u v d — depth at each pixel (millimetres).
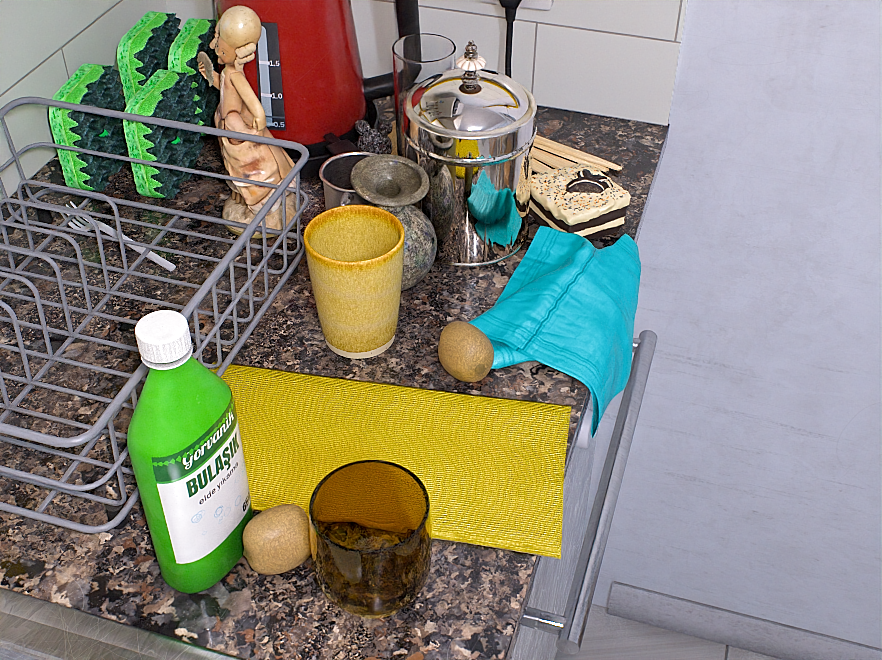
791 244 1271
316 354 925
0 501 801
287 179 911
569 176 1059
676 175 1259
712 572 1676
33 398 883
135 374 730
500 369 912
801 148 1191
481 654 707
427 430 851
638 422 1524
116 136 1125
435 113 937
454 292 989
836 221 1234
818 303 1311
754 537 1599
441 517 784
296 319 959
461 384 898
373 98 1161
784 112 1171
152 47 1147
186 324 629
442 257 1016
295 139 1112
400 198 901
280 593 742
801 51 1124
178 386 645
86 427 827
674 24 1138
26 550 768
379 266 850
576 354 915
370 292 864
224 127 1004
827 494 1501
